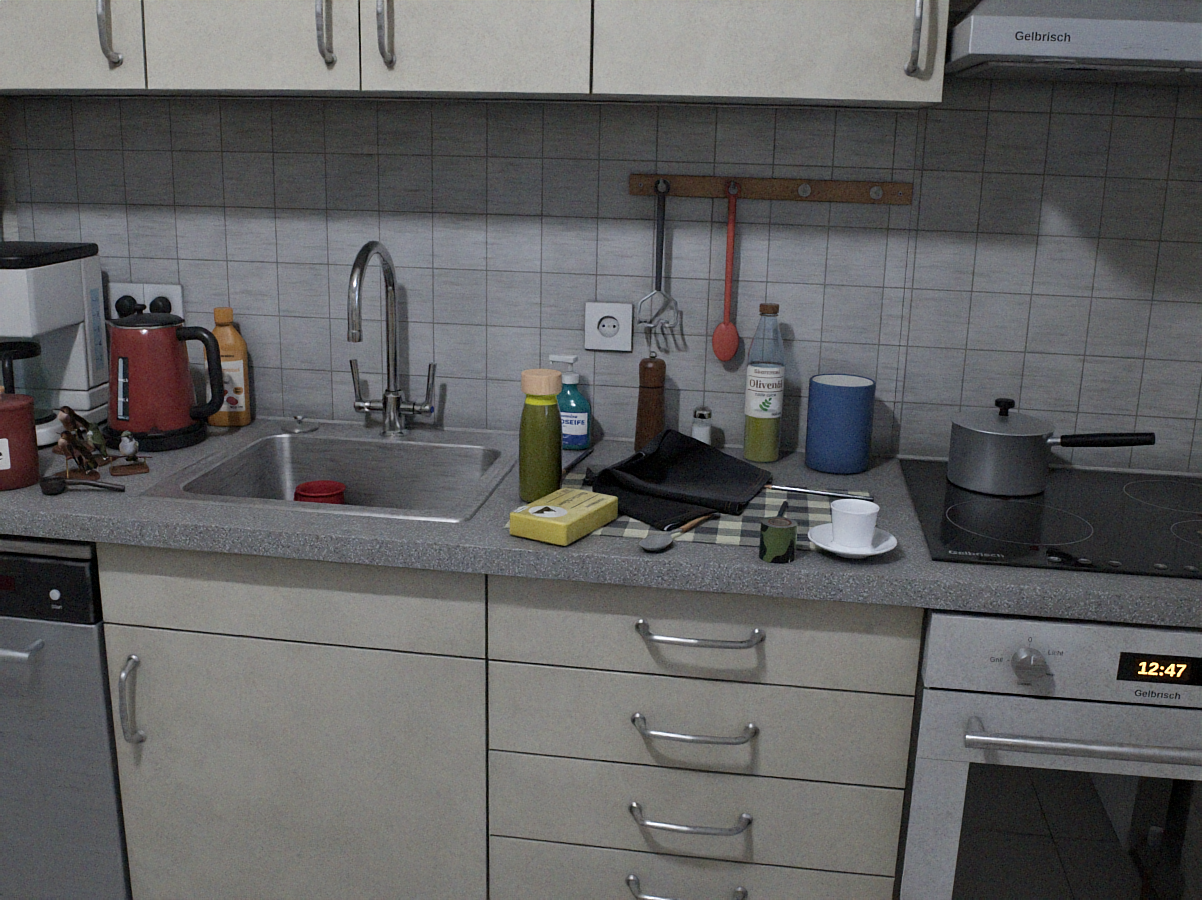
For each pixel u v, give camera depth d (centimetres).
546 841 176.1
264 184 216.2
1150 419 202.5
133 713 181.5
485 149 208.5
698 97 173.3
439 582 167.8
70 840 188.2
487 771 175.6
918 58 164.0
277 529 165.6
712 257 207.2
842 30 164.6
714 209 205.1
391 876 181.6
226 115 214.1
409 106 208.6
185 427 206.9
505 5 170.8
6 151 223.4
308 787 179.8
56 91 193.2
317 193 215.1
